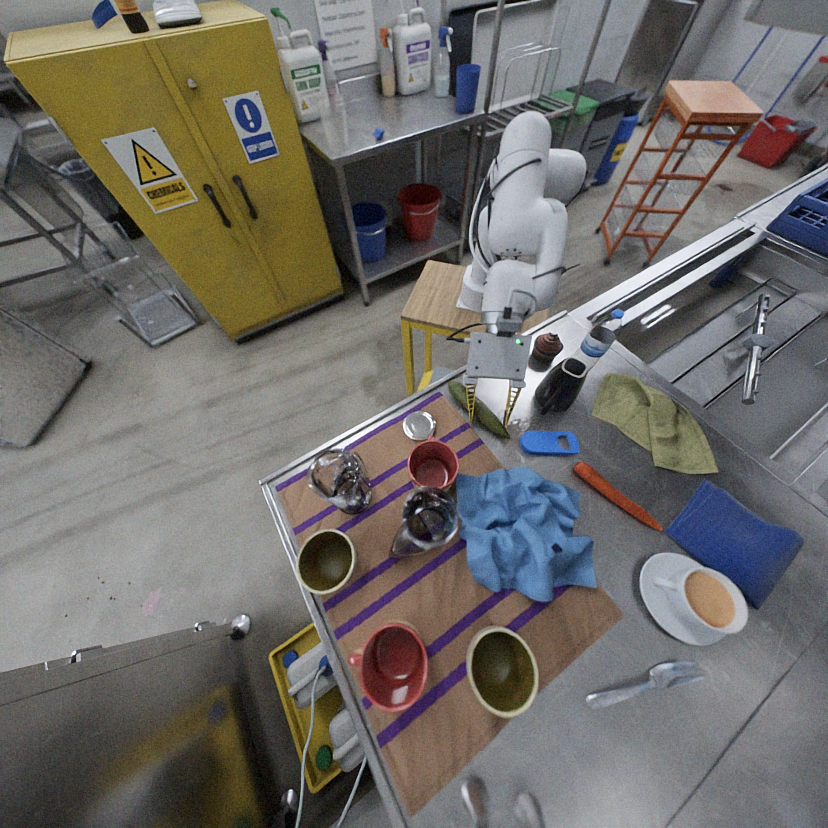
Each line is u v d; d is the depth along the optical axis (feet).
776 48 9.025
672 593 1.411
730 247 3.192
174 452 5.235
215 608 4.084
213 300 5.304
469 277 2.990
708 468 1.795
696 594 1.373
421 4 5.062
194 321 6.627
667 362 2.644
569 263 7.412
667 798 1.204
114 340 6.591
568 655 1.430
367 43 5.047
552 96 7.097
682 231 7.914
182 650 2.905
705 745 1.273
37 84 2.929
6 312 4.957
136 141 3.517
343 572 1.587
